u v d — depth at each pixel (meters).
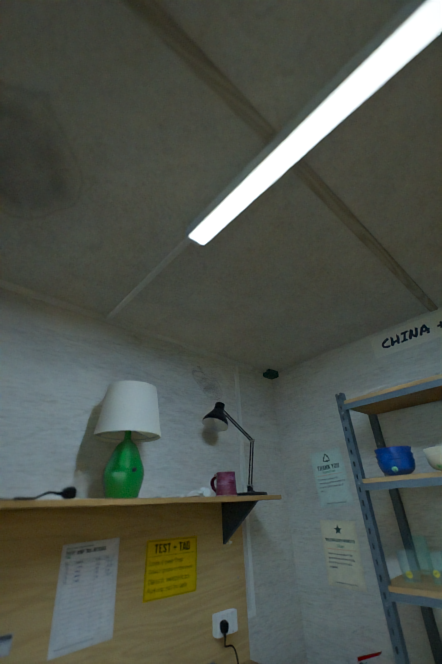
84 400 1.313
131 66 0.666
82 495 1.164
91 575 1.065
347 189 0.958
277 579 1.607
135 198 0.956
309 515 1.758
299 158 0.857
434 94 0.734
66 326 1.392
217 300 1.453
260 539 1.638
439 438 1.411
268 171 0.839
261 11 0.598
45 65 0.657
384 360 1.712
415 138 0.826
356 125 0.792
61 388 1.270
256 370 2.214
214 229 1.010
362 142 0.831
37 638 0.911
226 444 1.747
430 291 1.456
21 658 0.872
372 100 0.742
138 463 1.128
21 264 1.188
